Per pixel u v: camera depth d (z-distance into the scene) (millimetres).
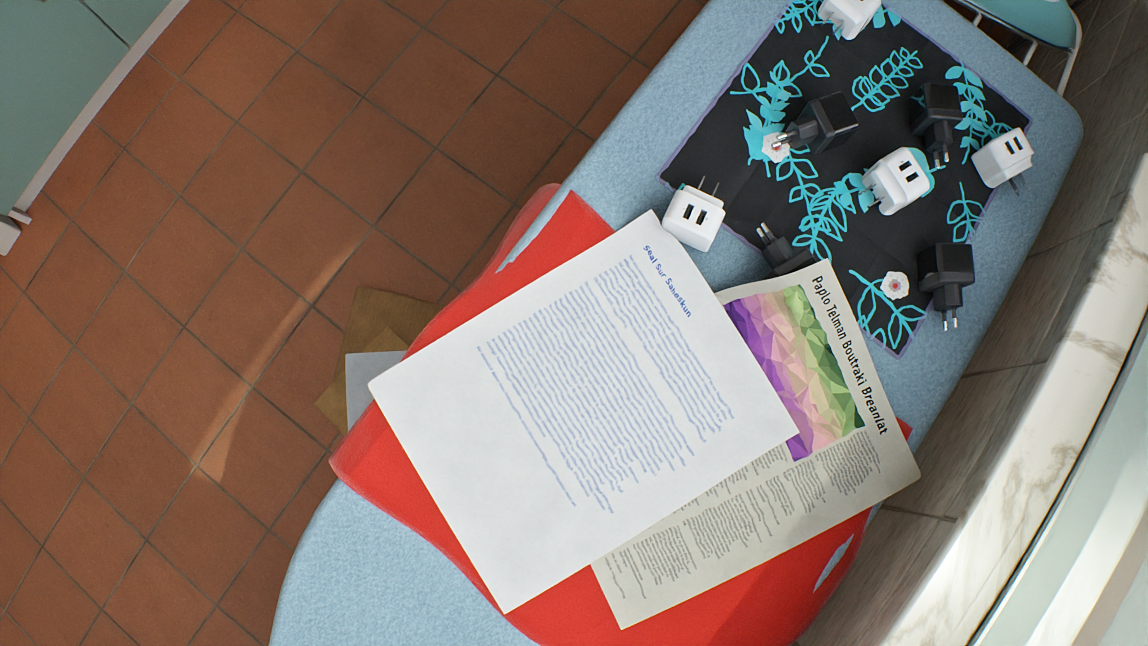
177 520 1488
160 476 1500
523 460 637
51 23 1270
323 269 1559
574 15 1637
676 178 671
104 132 1608
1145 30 745
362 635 618
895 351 649
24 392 1524
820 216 665
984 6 703
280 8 1646
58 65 1358
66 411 1519
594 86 1612
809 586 622
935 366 648
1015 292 734
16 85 1285
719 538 628
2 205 1442
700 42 690
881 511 714
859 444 637
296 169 1590
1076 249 644
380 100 1610
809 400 642
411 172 1587
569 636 617
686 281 651
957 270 611
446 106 1607
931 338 651
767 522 629
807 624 621
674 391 644
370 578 625
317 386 1526
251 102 1613
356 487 633
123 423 1515
